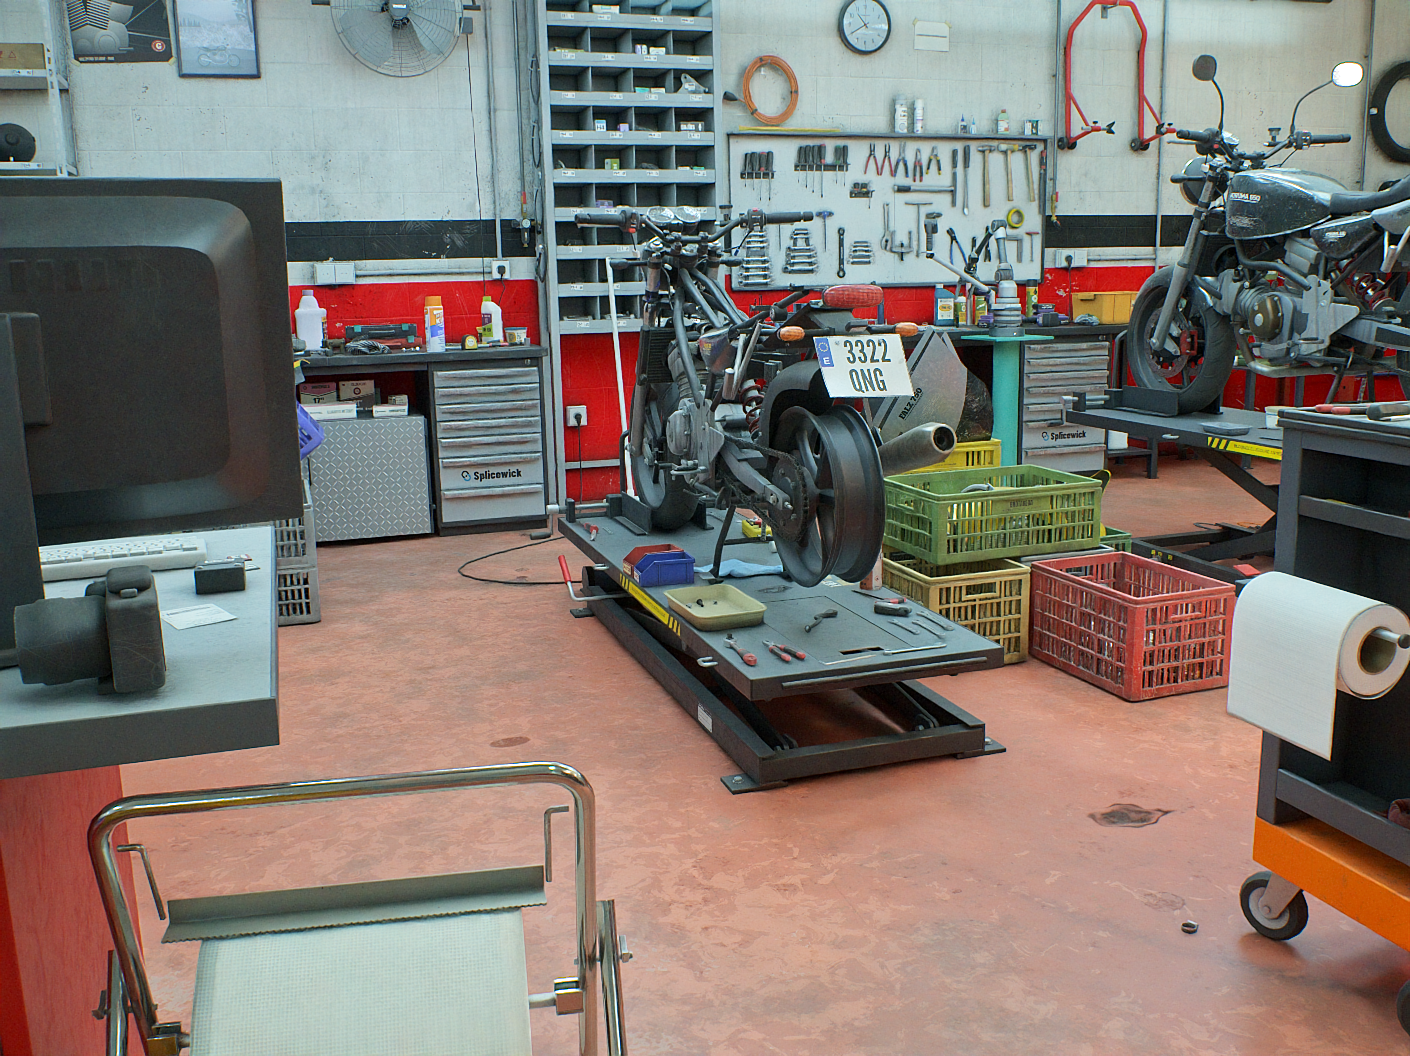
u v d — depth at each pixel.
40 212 1.103
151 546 1.496
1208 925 2.337
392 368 5.726
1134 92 7.410
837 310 3.112
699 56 6.272
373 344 5.658
